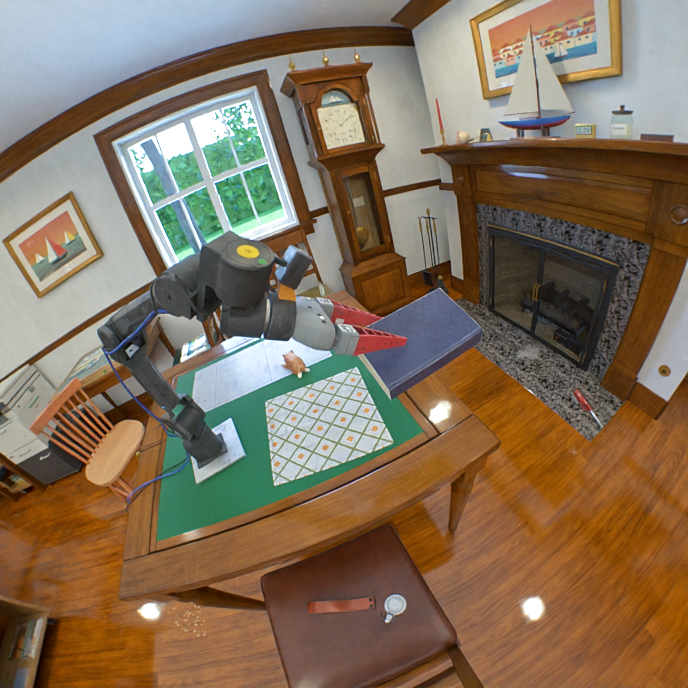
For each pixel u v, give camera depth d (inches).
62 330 61.63
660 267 29.28
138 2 19.66
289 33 45.77
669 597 16.72
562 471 39.34
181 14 26.66
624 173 28.10
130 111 44.20
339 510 19.08
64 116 35.09
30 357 58.80
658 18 12.01
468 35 37.71
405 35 54.97
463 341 15.50
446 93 54.24
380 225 79.68
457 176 66.79
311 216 79.76
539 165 42.73
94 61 26.59
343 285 96.46
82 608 29.97
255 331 12.22
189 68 43.68
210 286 10.62
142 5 20.62
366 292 87.47
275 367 35.95
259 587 35.80
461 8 33.98
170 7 23.84
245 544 17.70
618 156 26.61
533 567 29.03
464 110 53.11
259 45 46.05
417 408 25.96
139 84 40.34
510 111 39.85
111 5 17.59
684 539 20.87
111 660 22.78
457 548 35.58
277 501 20.63
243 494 21.65
